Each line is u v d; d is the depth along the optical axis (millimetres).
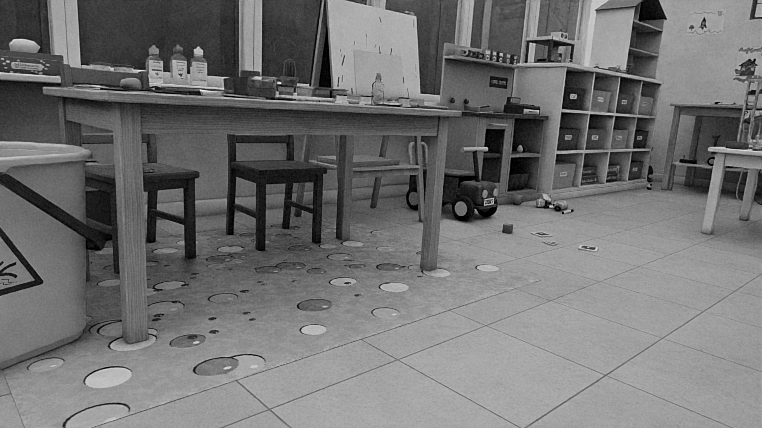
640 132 4413
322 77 2442
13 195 1015
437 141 1768
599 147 3973
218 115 1242
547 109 3505
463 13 3585
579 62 3775
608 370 1205
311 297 1547
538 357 1250
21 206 1032
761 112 3904
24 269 1058
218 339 1245
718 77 4659
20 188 989
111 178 1576
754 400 1110
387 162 2551
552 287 1766
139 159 1133
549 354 1269
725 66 4612
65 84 1696
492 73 3469
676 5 4850
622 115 4062
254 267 1792
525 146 3588
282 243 2113
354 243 2176
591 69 3582
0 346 1040
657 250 2358
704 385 1161
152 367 1101
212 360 1144
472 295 1641
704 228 2782
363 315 1436
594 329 1435
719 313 1612
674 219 3140
